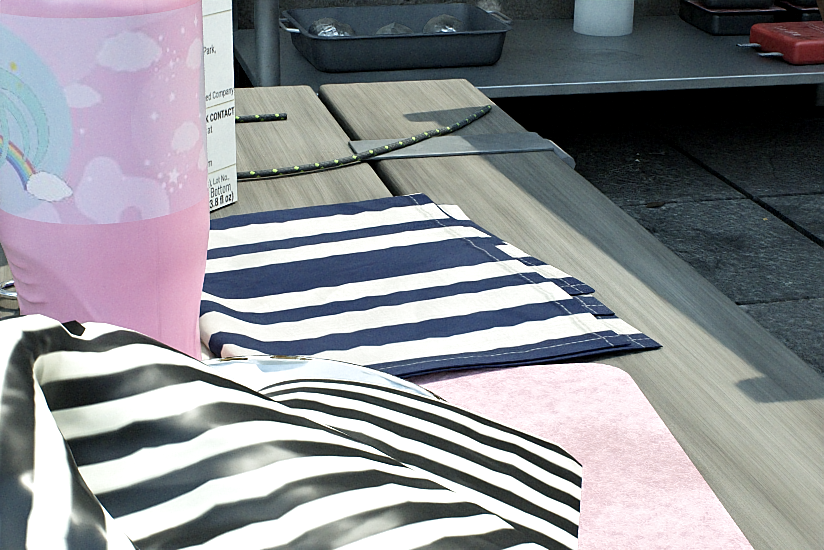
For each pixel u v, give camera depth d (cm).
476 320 58.1
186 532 27.3
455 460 35.2
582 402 52.1
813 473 47.9
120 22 43.0
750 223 247.1
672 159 283.1
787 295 216.0
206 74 70.2
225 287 60.5
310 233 67.1
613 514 44.7
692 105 315.7
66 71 43.2
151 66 43.9
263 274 62.1
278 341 55.3
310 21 267.6
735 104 317.9
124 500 27.6
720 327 59.5
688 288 63.6
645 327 59.4
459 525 28.7
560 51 266.7
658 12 306.9
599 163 279.9
